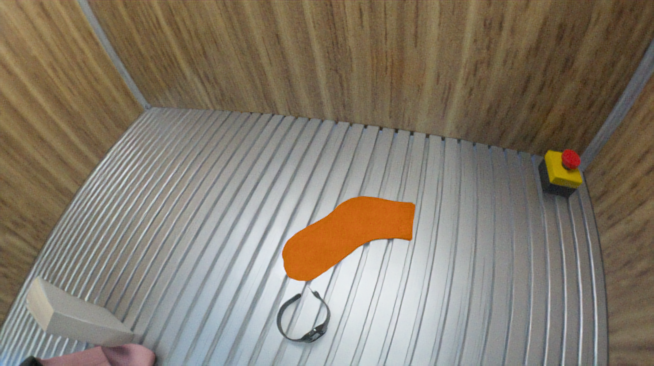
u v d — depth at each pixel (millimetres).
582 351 214
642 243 200
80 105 588
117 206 545
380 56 430
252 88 603
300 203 487
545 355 235
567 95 324
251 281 391
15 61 354
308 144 566
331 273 383
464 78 399
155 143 686
